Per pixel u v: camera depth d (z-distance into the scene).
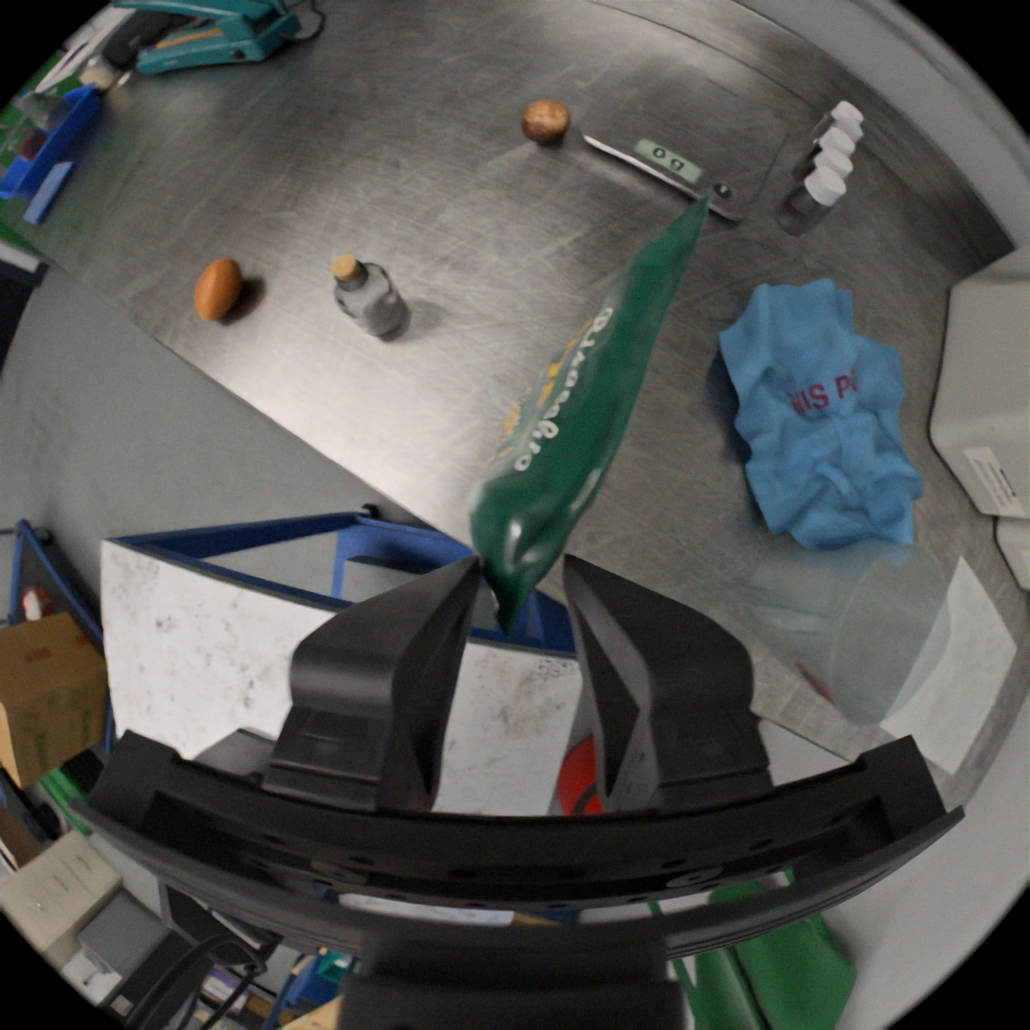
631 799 0.071
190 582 0.333
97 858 1.351
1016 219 0.174
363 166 0.330
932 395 0.319
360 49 0.323
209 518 1.267
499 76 0.321
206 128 0.332
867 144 0.298
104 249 0.341
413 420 0.336
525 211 0.328
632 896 0.060
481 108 0.324
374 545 1.029
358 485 1.248
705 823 0.051
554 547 0.117
